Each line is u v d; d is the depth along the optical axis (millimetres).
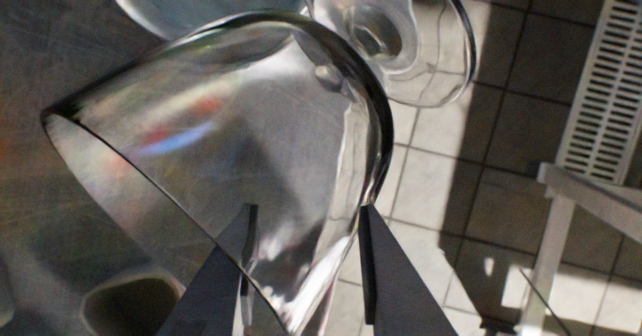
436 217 1312
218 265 147
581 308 1321
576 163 1332
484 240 1314
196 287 140
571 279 1312
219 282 142
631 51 1232
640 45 1229
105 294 461
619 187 1072
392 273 146
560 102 1259
